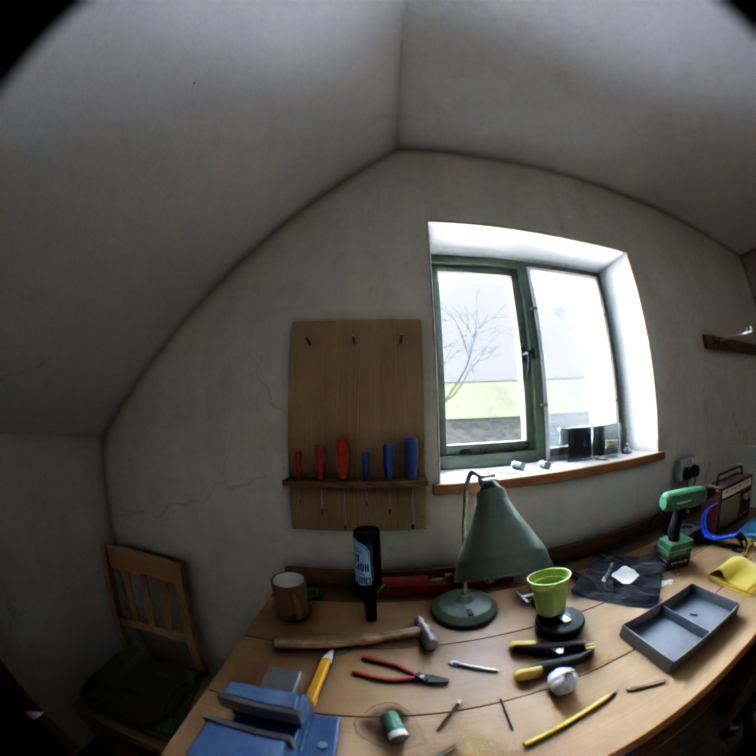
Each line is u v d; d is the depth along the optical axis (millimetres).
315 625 460
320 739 173
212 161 470
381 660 359
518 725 189
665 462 821
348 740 183
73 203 247
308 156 686
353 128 702
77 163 199
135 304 574
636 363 959
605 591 463
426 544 746
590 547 728
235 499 731
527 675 279
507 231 924
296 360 784
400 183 911
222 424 760
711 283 988
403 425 775
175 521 702
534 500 780
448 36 439
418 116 771
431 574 698
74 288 366
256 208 709
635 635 273
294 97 471
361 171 912
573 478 774
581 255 1021
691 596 309
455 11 346
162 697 300
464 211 906
